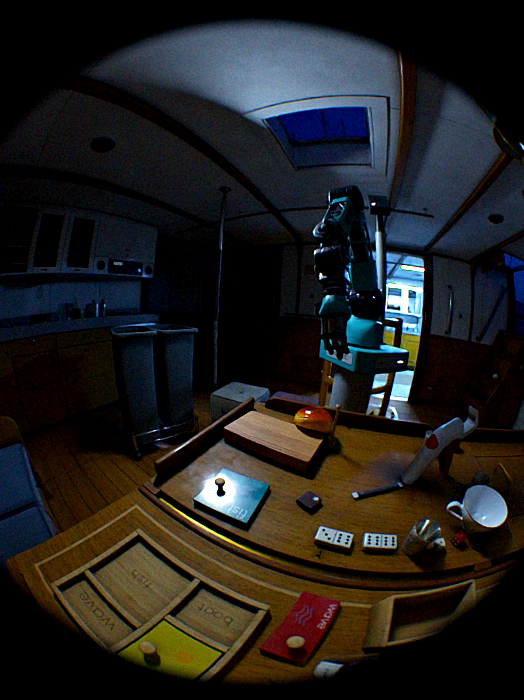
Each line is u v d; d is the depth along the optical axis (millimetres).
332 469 349
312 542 193
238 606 96
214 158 893
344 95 316
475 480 172
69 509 567
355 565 142
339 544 175
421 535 143
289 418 561
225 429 443
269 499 280
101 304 1789
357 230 550
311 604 93
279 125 755
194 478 315
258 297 5080
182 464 347
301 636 51
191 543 184
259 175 1146
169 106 406
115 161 727
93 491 767
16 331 820
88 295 1735
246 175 1149
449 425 247
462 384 1840
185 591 103
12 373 810
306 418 436
